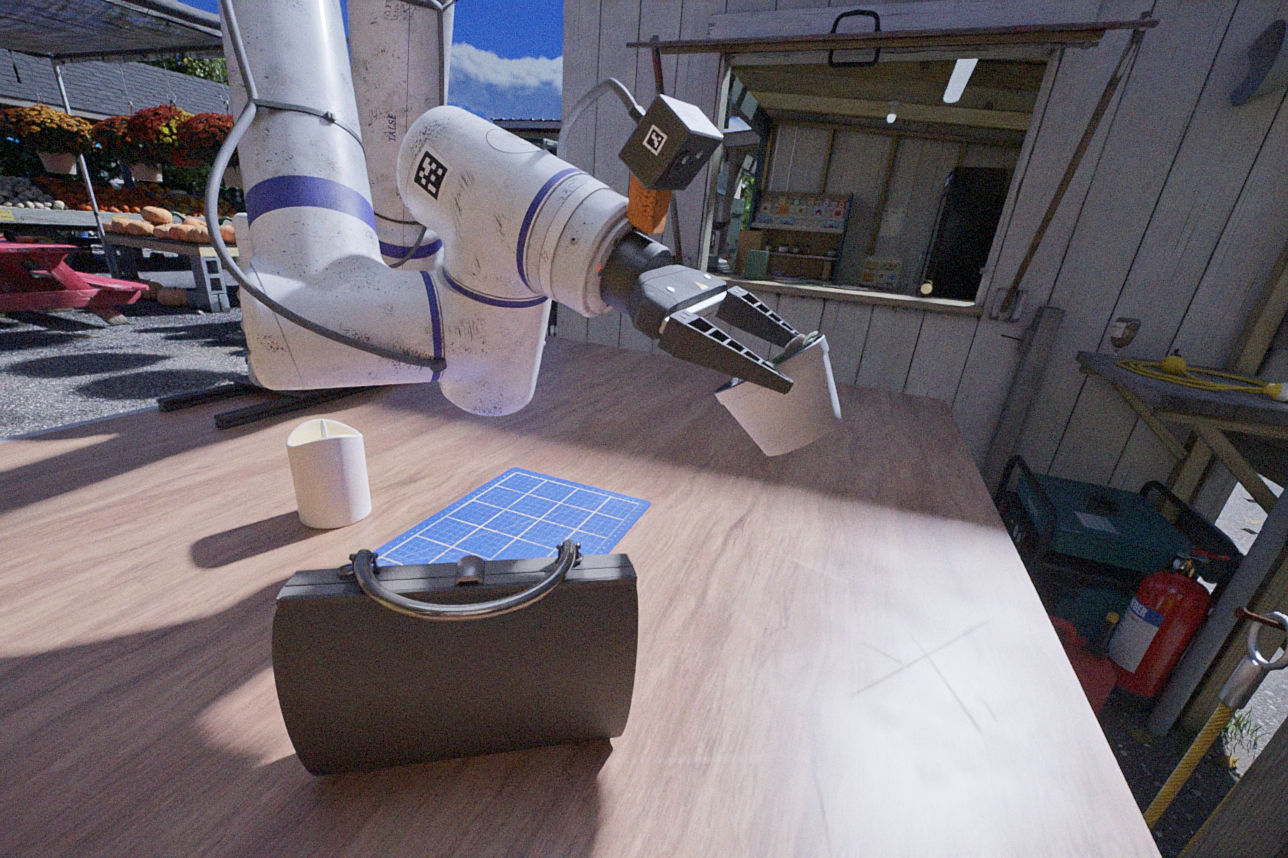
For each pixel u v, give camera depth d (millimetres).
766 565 613
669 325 356
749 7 2141
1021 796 372
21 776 332
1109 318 2028
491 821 329
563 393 1177
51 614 459
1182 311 1931
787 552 643
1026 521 1987
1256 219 1787
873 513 756
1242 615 466
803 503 768
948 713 435
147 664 418
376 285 449
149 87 8511
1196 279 1890
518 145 420
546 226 397
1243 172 1764
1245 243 1815
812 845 331
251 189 438
